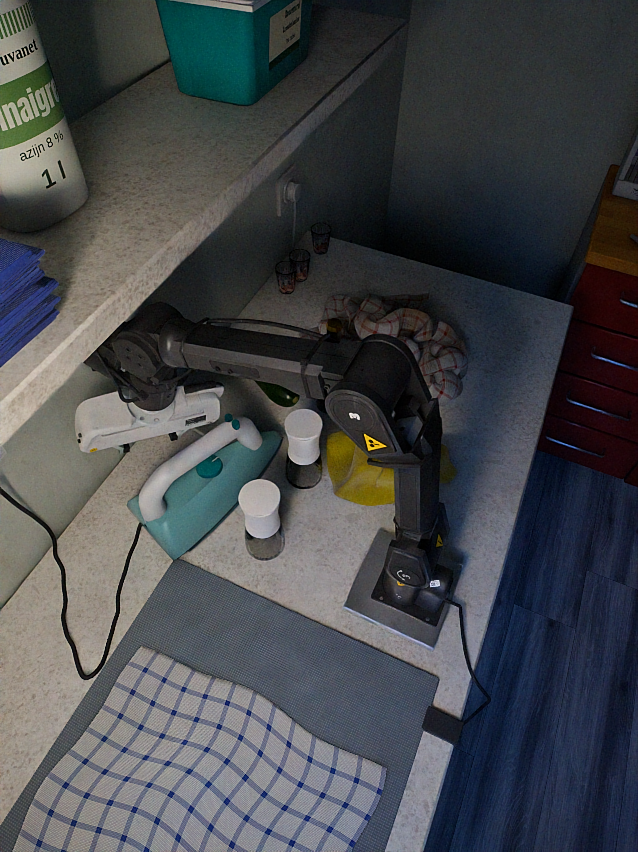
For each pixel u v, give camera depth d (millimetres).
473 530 910
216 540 893
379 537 885
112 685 754
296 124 641
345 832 657
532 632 1705
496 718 1559
